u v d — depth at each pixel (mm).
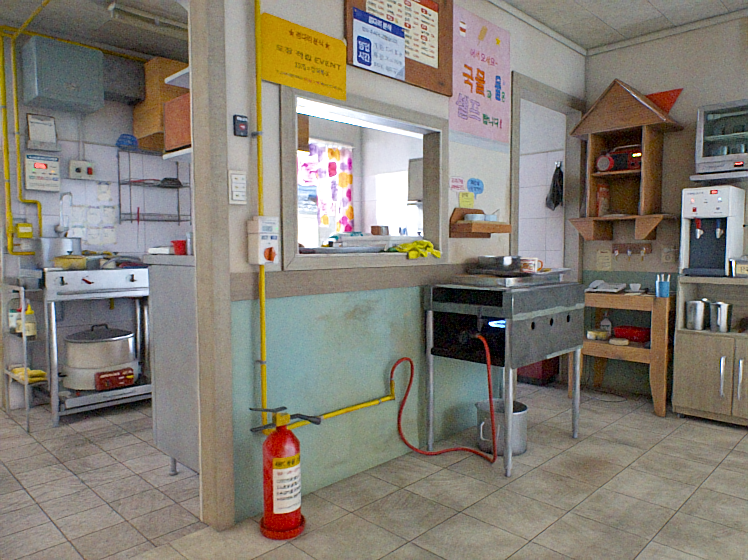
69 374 3393
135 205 4001
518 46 3318
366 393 2517
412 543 1905
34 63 3257
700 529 1992
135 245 4013
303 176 5072
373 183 5488
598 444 2850
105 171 3843
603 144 3775
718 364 3109
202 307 1983
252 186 2039
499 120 3202
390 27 2483
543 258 4234
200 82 1914
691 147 3522
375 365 2551
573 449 2781
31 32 3440
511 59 3269
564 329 2756
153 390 2493
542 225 4227
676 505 2177
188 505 2192
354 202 5552
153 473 2504
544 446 2824
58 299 3125
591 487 2342
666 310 3256
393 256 2584
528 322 2494
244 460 2066
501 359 2441
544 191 4201
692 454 2708
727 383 3082
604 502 2204
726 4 3216
